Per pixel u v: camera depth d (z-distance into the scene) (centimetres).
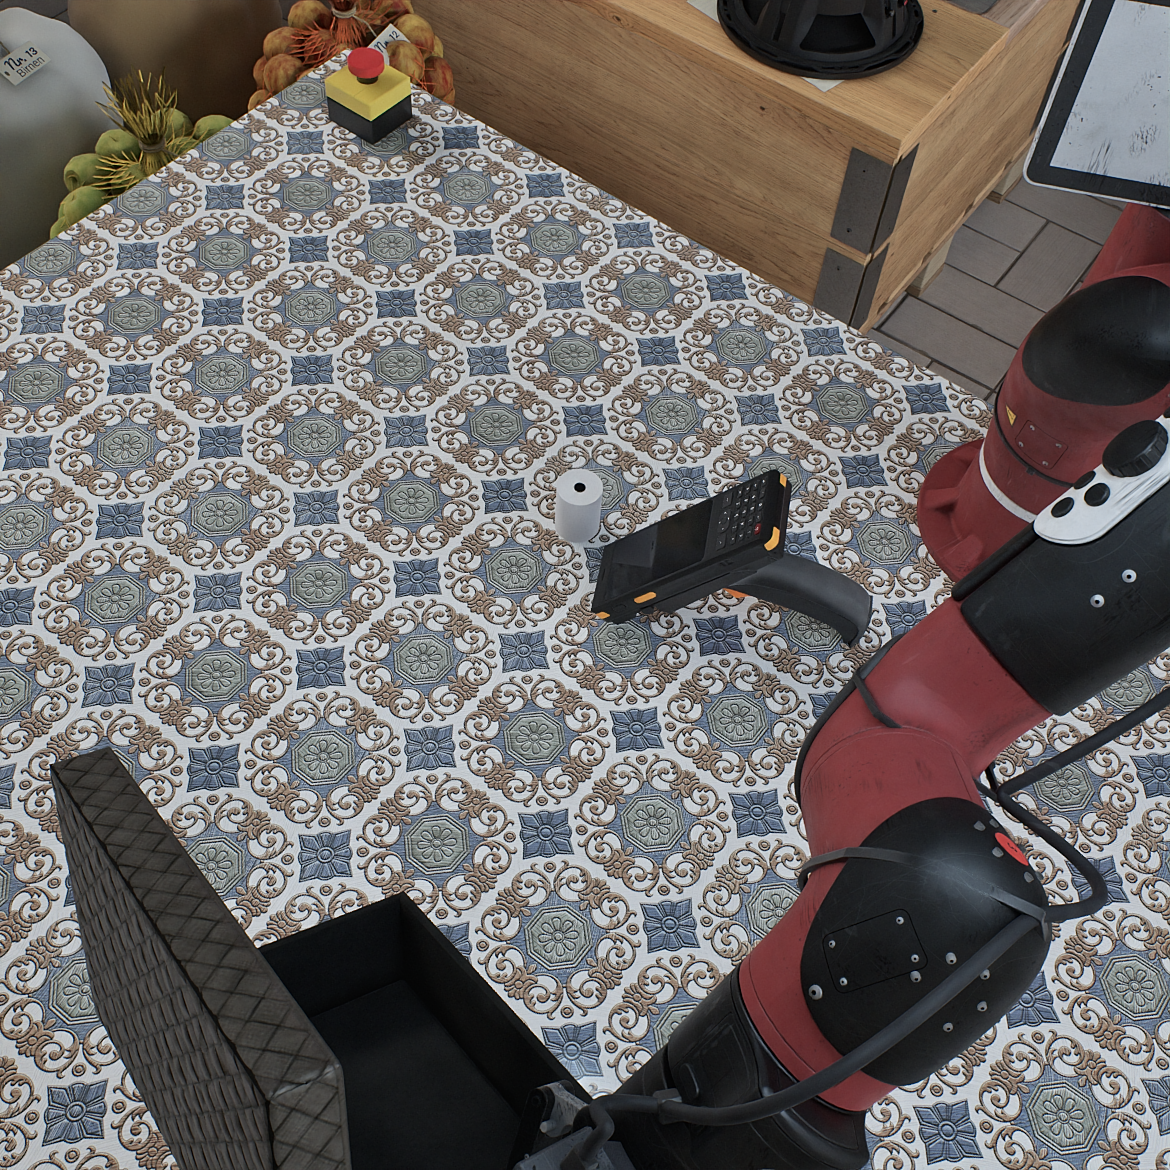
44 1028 102.0
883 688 70.0
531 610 125.1
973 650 68.5
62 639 120.6
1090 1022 106.8
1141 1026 106.8
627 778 116.2
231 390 137.7
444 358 141.9
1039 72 259.7
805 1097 52.4
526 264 150.3
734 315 147.8
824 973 58.8
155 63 228.8
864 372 144.2
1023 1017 106.7
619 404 139.7
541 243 152.3
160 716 116.9
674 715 119.8
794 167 225.5
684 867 112.0
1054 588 66.4
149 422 134.8
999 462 122.3
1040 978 108.5
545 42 239.8
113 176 196.6
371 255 149.7
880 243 229.1
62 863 109.2
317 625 122.9
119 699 117.6
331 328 143.3
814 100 214.7
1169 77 92.1
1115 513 65.3
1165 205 99.7
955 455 136.8
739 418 139.6
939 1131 101.5
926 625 70.6
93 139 220.2
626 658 122.8
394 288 147.1
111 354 139.5
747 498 115.1
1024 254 283.5
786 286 243.8
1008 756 119.5
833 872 61.6
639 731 118.7
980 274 279.4
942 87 217.9
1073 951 109.9
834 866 61.8
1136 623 65.7
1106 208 292.9
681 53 224.0
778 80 216.6
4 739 114.9
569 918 109.0
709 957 107.9
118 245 148.2
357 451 134.3
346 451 134.2
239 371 139.2
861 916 58.5
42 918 106.6
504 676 121.1
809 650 124.4
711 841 113.4
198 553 126.5
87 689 118.0
